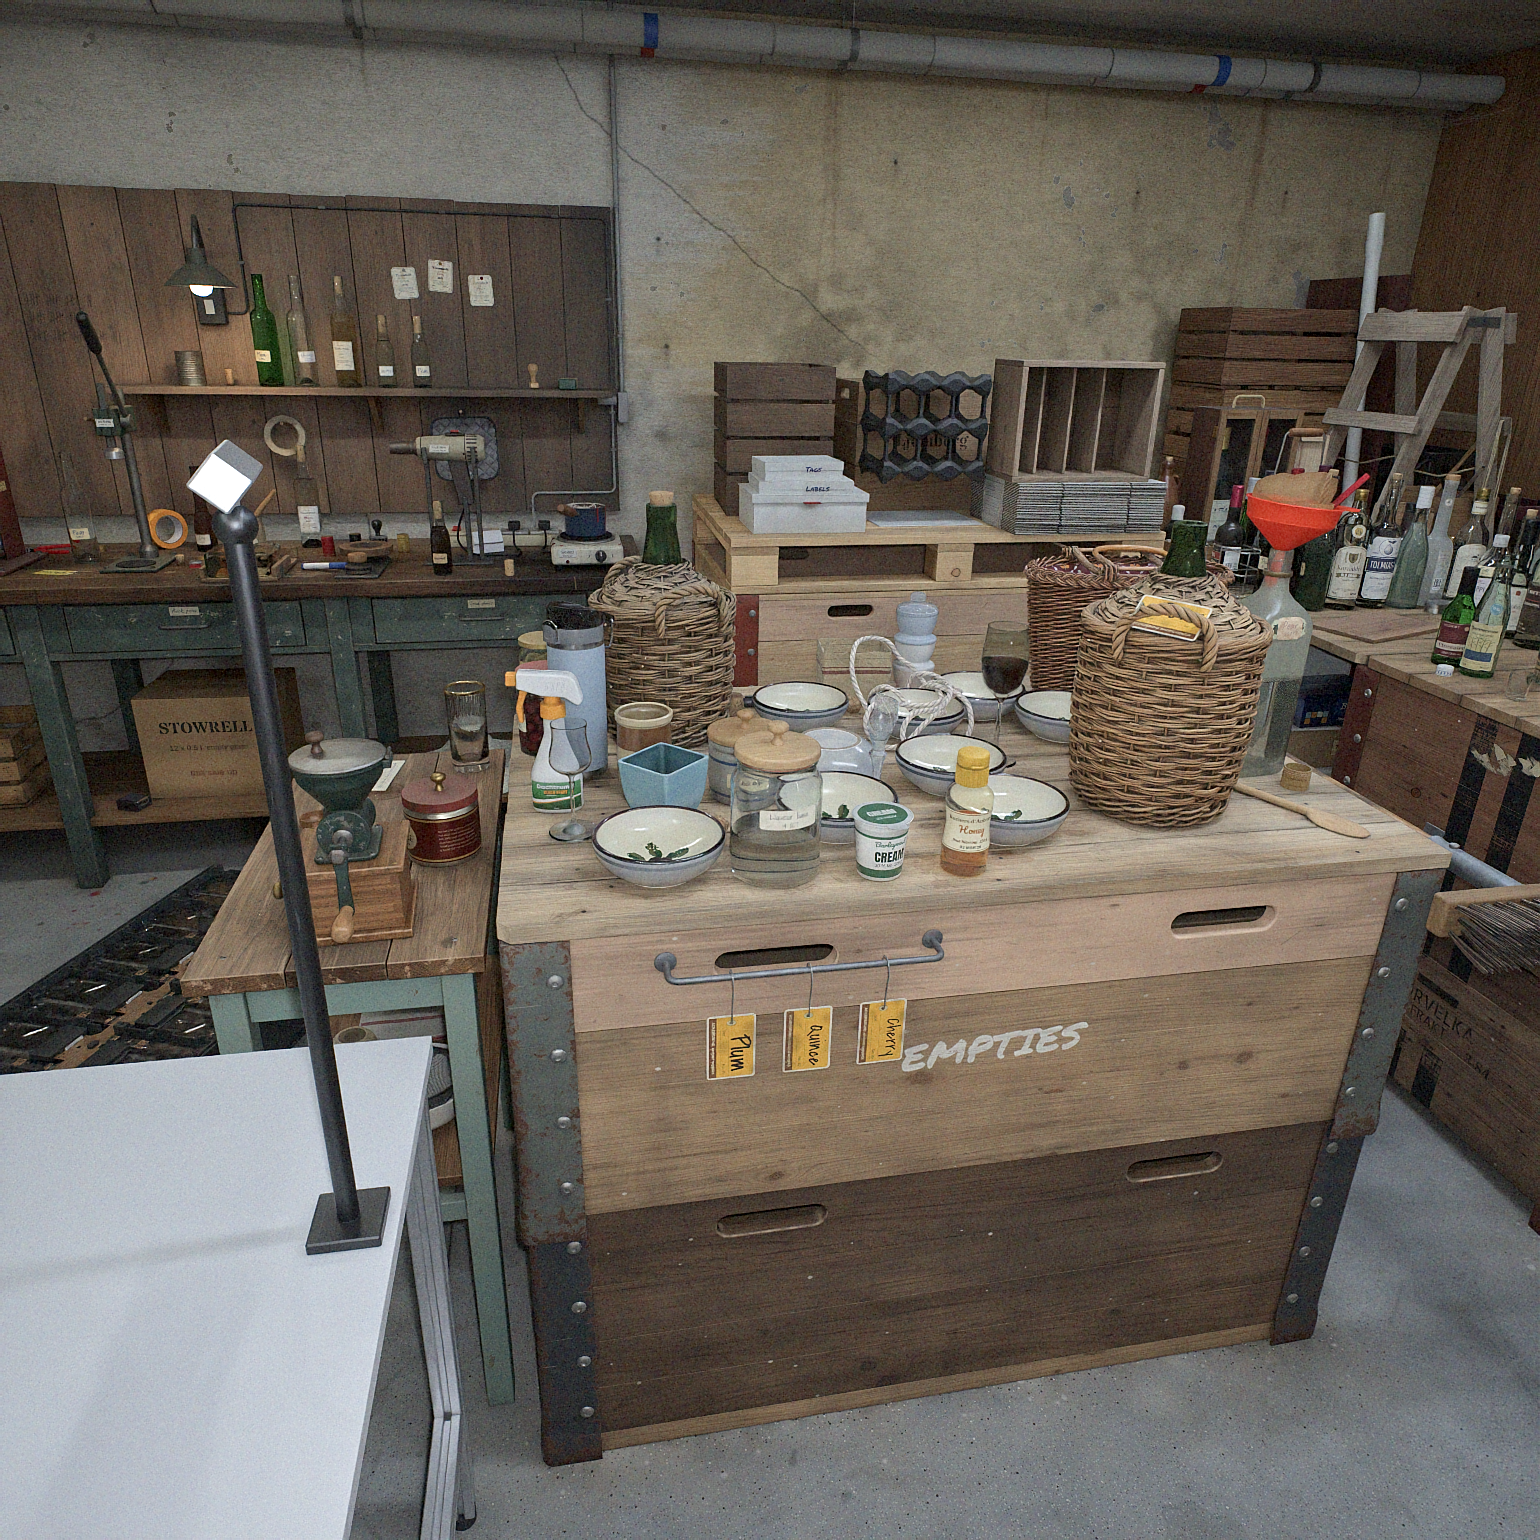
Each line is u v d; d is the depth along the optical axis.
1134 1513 1.441
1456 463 3.302
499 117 2.981
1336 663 2.831
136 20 2.679
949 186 3.265
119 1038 2.128
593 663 1.478
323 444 3.167
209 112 2.853
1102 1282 1.570
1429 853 1.379
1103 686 1.400
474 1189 1.414
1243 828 1.439
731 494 2.997
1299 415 2.961
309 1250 0.888
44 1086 1.081
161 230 2.897
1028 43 2.972
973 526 2.939
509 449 3.269
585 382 3.240
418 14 2.674
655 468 3.410
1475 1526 1.433
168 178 2.889
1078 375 2.910
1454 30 3.027
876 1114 1.365
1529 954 1.265
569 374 3.223
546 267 3.105
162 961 2.366
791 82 3.082
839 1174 1.391
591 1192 1.325
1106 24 3.037
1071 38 3.177
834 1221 1.424
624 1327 1.424
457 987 1.298
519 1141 1.274
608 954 1.204
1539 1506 1.459
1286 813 1.487
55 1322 0.828
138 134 2.842
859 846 1.275
